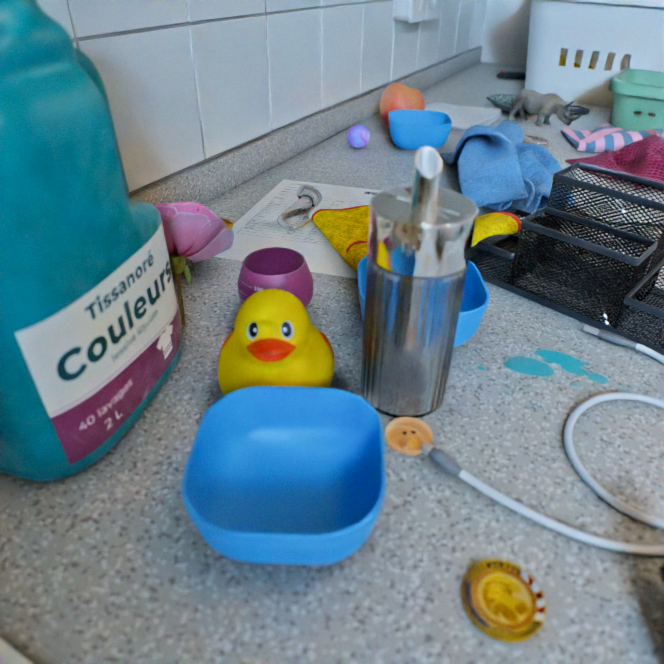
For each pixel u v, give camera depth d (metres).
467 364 0.401
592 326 0.444
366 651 0.233
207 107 0.620
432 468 0.319
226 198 0.670
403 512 0.293
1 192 0.218
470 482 0.305
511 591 0.253
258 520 0.282
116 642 0.234
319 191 0.692
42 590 0.253
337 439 0.320
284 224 0.589
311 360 0.340
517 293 0.484
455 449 0.331
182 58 0.564
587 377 0.388
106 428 0.313
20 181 0.224
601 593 0.254
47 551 0.270
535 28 1.138
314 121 0.837
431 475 0.314
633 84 0.896
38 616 0.242
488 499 0.300
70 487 0.304
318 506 0.290
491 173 0.628
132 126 0.531
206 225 0.450
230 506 0.287
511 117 1.019
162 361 0.364
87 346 0.284
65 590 0.253
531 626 0.239
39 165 0.230
